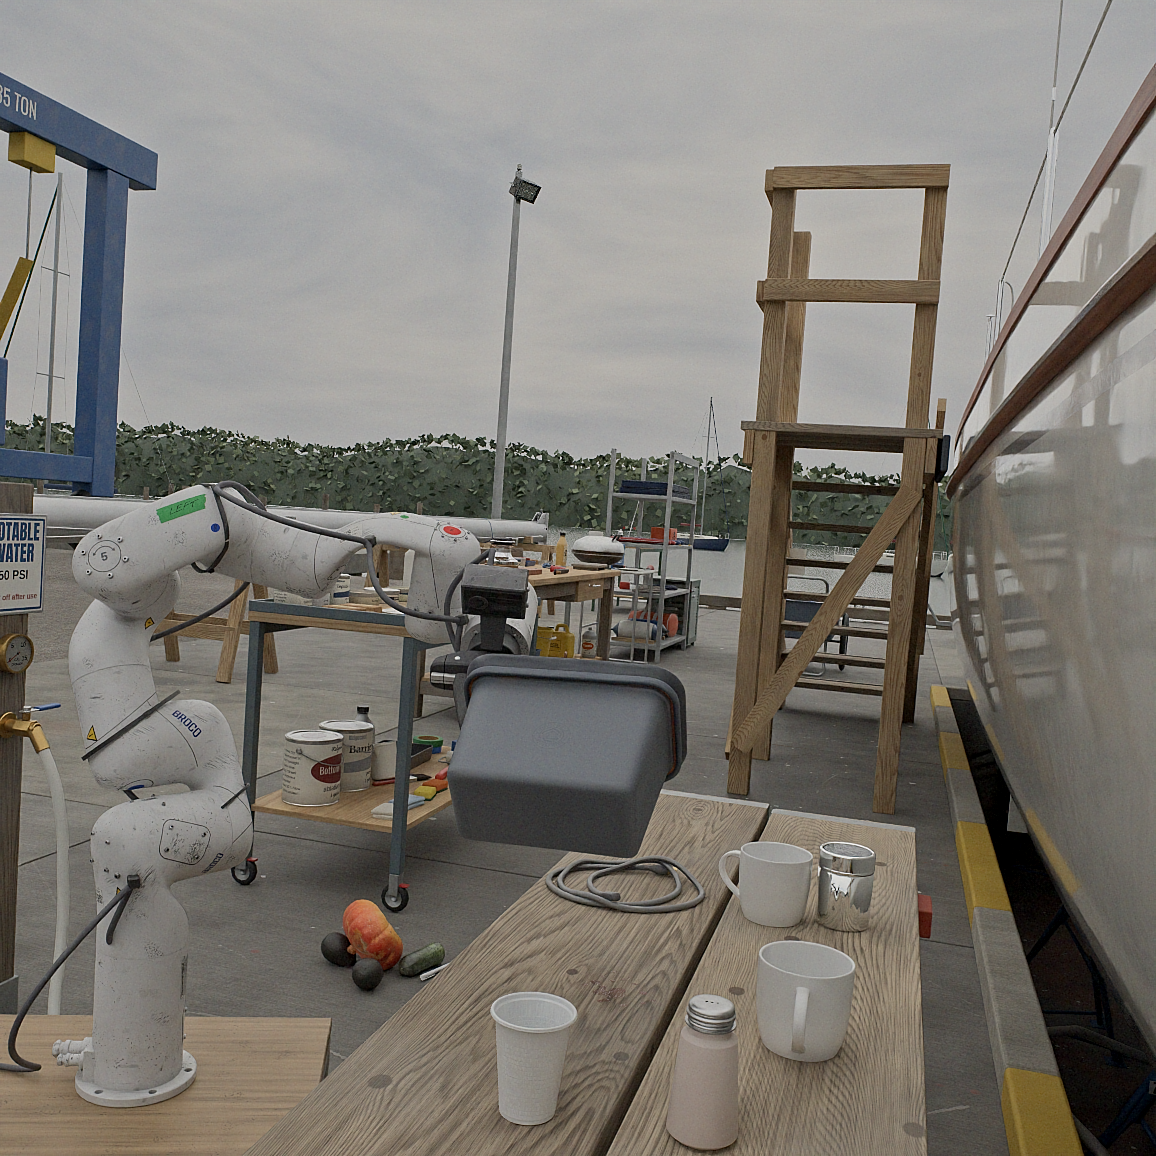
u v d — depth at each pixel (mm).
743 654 4775
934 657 11259
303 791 3246
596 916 1370
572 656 7291
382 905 3167
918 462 4553
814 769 5424
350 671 7524
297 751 3238
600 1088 954
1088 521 1458
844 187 4569
